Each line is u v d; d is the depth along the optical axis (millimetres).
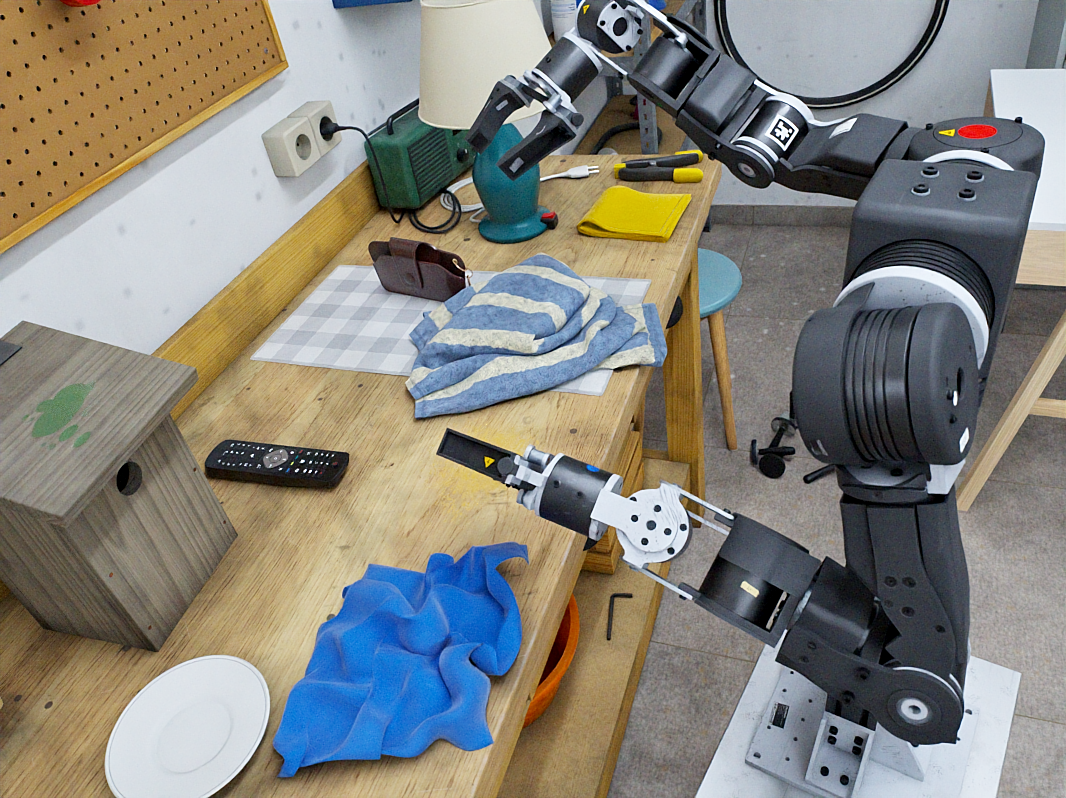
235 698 719
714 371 2409
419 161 1426
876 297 548
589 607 1567
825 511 1932
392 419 1017
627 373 1014
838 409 494
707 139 864
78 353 764
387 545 852
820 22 2540
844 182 780
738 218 3047
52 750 720
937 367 460
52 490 644
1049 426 2025
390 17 1534
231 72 1132
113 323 1016
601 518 634
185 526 817
